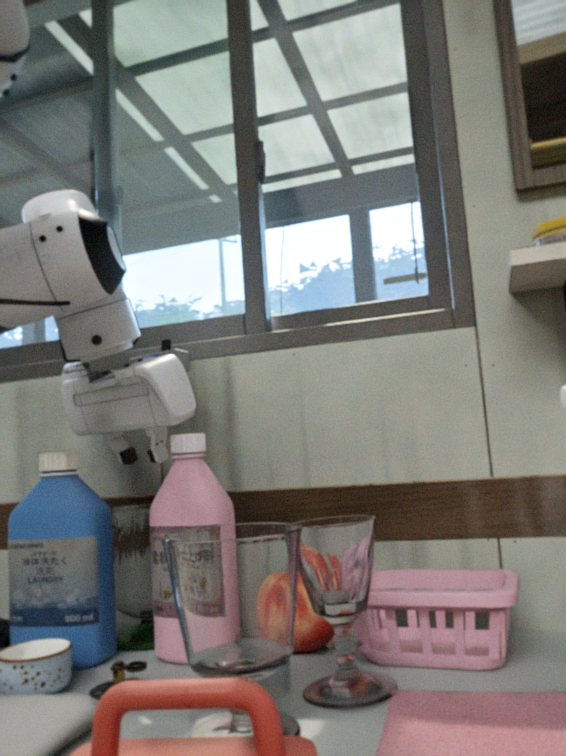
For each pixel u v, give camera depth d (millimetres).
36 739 463
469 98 784
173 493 687
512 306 746
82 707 505
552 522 709
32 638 679
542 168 731
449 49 798
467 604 576
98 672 658
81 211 624
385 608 614
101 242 617
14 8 460
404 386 777
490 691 537
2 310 607
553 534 708
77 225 607
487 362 749
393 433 776
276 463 819
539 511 715
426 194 860
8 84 492
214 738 386
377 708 518
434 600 587
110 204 983
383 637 689
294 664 643
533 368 732
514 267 635
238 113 916
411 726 472
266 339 840
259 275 882
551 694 512
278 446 820
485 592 576
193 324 908
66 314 701
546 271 659
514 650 639
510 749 428
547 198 745
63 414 927
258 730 356
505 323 747
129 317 731
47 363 946
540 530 713
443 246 846
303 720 505
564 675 562
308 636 654
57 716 492
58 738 463
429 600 589
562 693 513
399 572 708
